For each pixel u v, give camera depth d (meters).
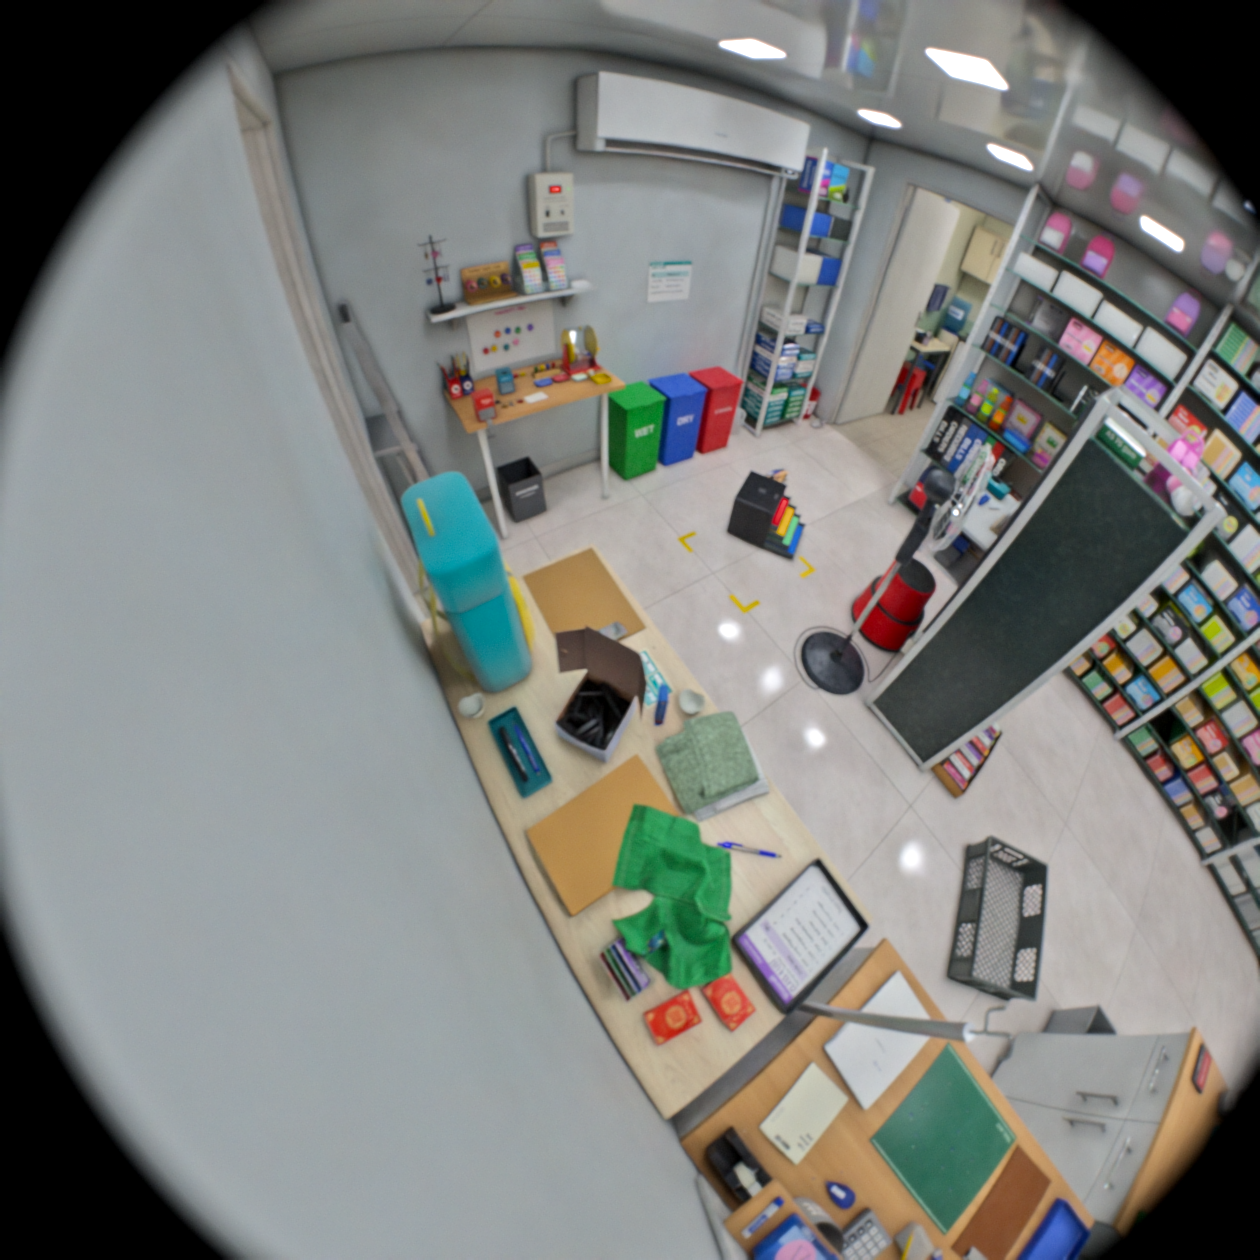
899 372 3.965
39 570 0.053
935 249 2.673
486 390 1.773
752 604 2.382
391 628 0.632
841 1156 0.511
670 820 0.803
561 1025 0.409
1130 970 1.332
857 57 0.776
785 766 1.879
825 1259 0.276
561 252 1.837
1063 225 1.334
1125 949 1.397
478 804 0.702
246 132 0.548
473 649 0.810
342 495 0.610
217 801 0.112
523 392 2.012
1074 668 2.291
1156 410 1.524
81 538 0.072
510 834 0.792
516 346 2.073
